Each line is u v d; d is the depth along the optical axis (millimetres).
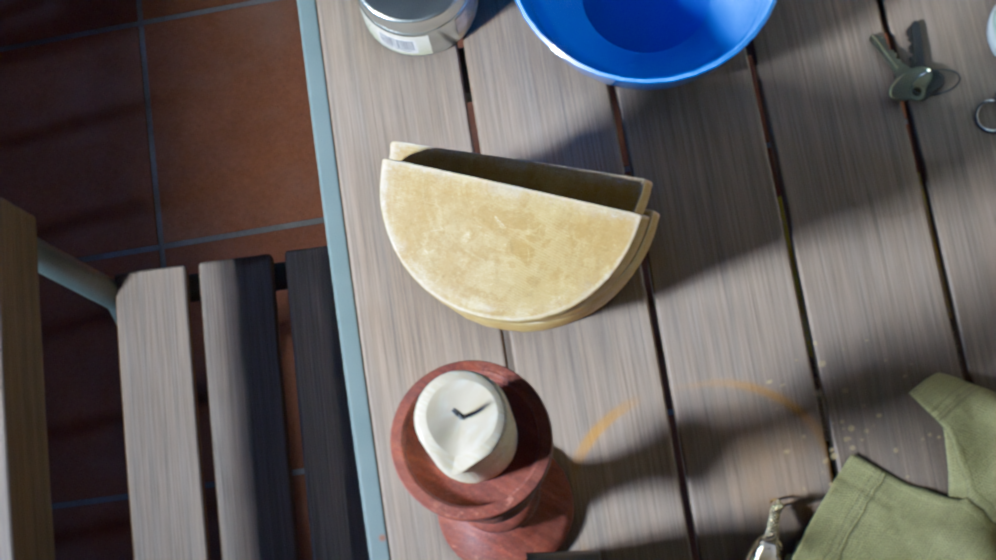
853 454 1005
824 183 1059
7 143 1911
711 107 1080
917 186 1053
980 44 1077
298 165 1872
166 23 1937
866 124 1068
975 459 989
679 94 1085
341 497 1299
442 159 966
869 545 981
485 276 926
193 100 1906
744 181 1064
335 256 1074
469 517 790
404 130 1094
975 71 1071
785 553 994
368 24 1096
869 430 1011
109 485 1784
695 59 1072
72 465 1794
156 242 1860
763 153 1068
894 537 982
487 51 1105
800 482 1005
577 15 1096
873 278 1038
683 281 1049
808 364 1026
